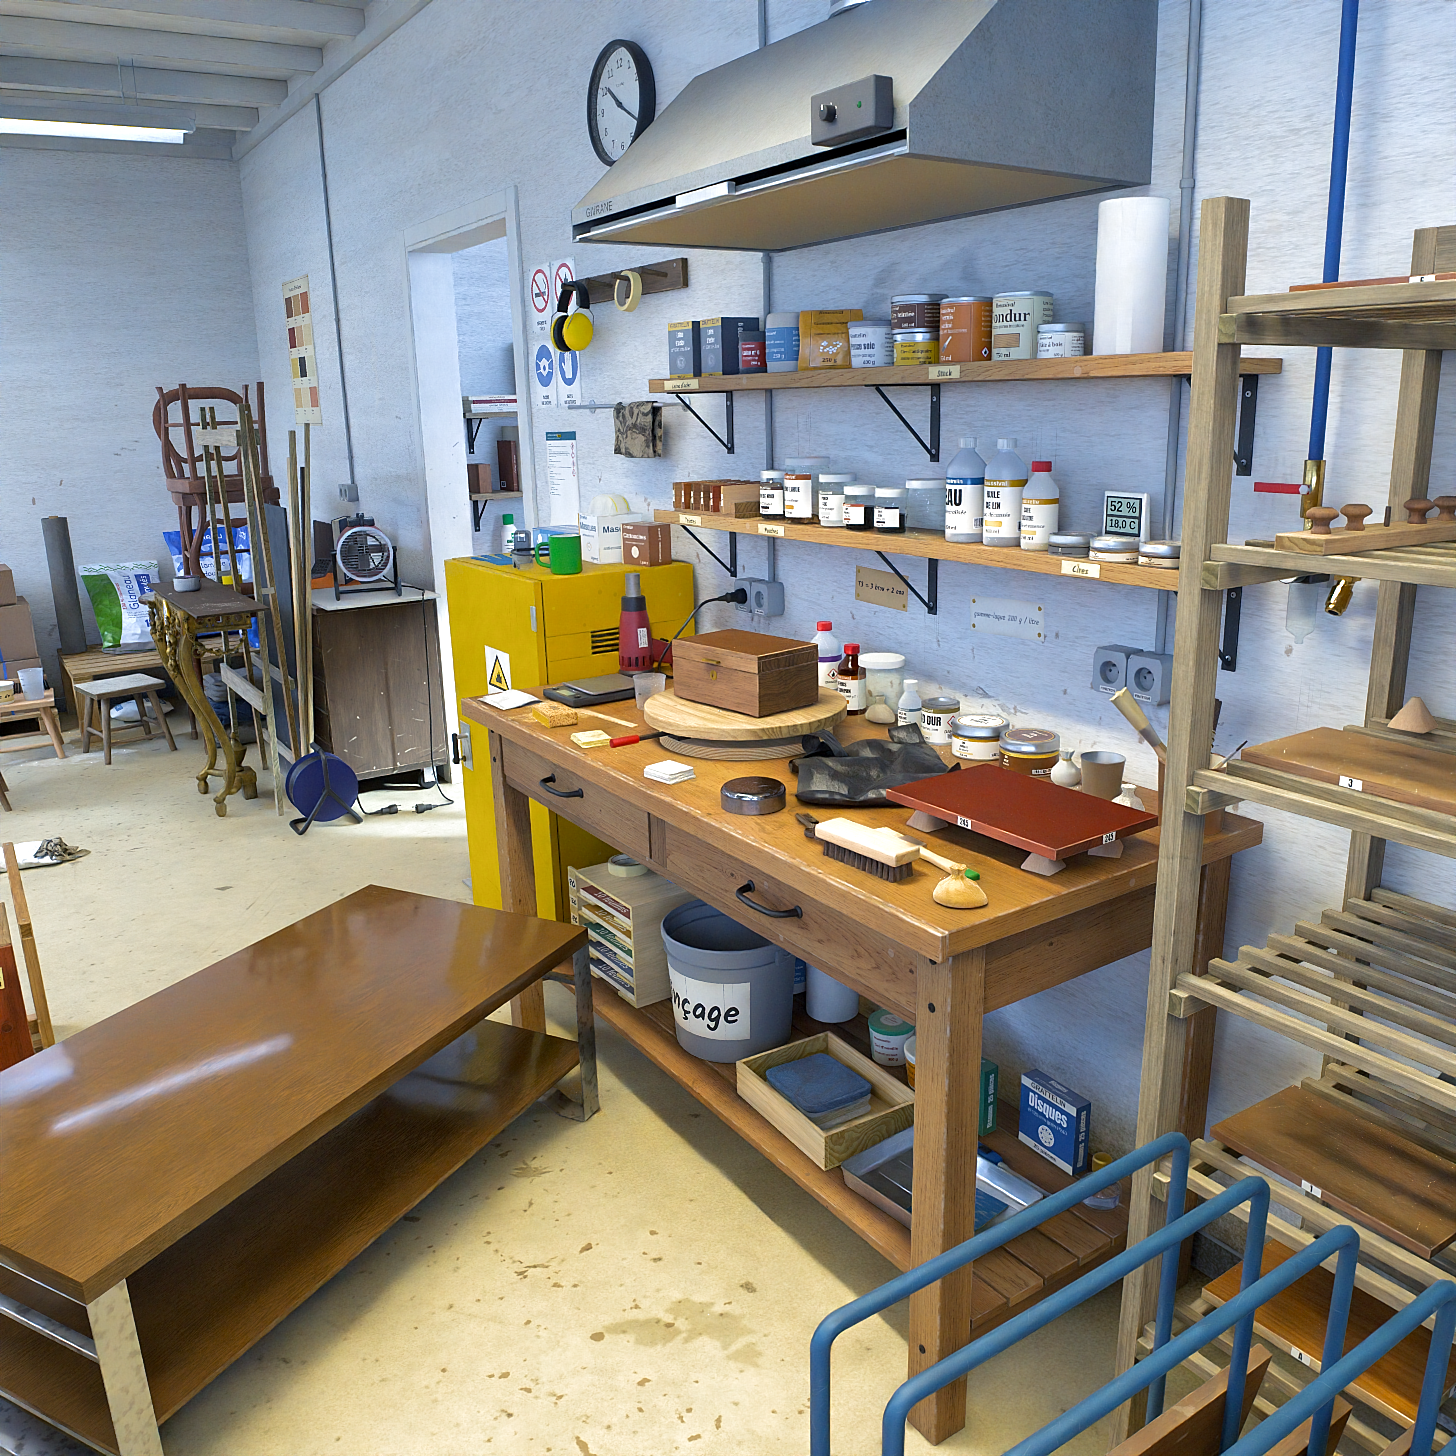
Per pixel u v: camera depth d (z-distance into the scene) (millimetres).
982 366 1951
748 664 2244
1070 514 2100
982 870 1696
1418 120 1510
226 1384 1913
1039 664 2218
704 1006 2436
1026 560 1943
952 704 2299
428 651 4803
